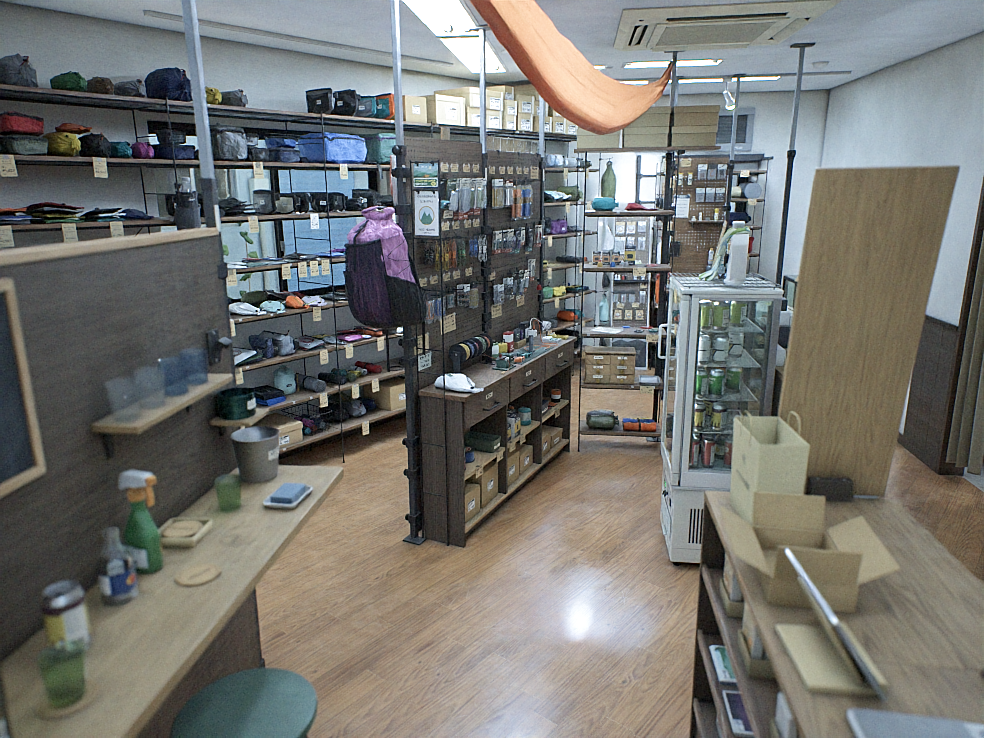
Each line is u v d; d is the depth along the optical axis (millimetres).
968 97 4189
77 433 1469
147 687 1221
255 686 1664
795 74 5451
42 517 1382
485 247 3834
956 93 4321
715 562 2141
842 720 1219
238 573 1567
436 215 3177
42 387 1372
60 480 1426
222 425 1983
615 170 6859
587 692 2537
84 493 1495
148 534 1554
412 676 2624
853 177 1732
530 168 4371
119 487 1559
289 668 2677
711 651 2101
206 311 1959
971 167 4128
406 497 4105
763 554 1740
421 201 3198
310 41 3974
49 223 3181
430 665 2682
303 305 4217
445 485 3499
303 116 4051
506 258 4207
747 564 1703
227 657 2134
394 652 2758
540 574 3290
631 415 5513
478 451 3805
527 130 5546
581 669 2654
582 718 2416
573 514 3879
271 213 4035
